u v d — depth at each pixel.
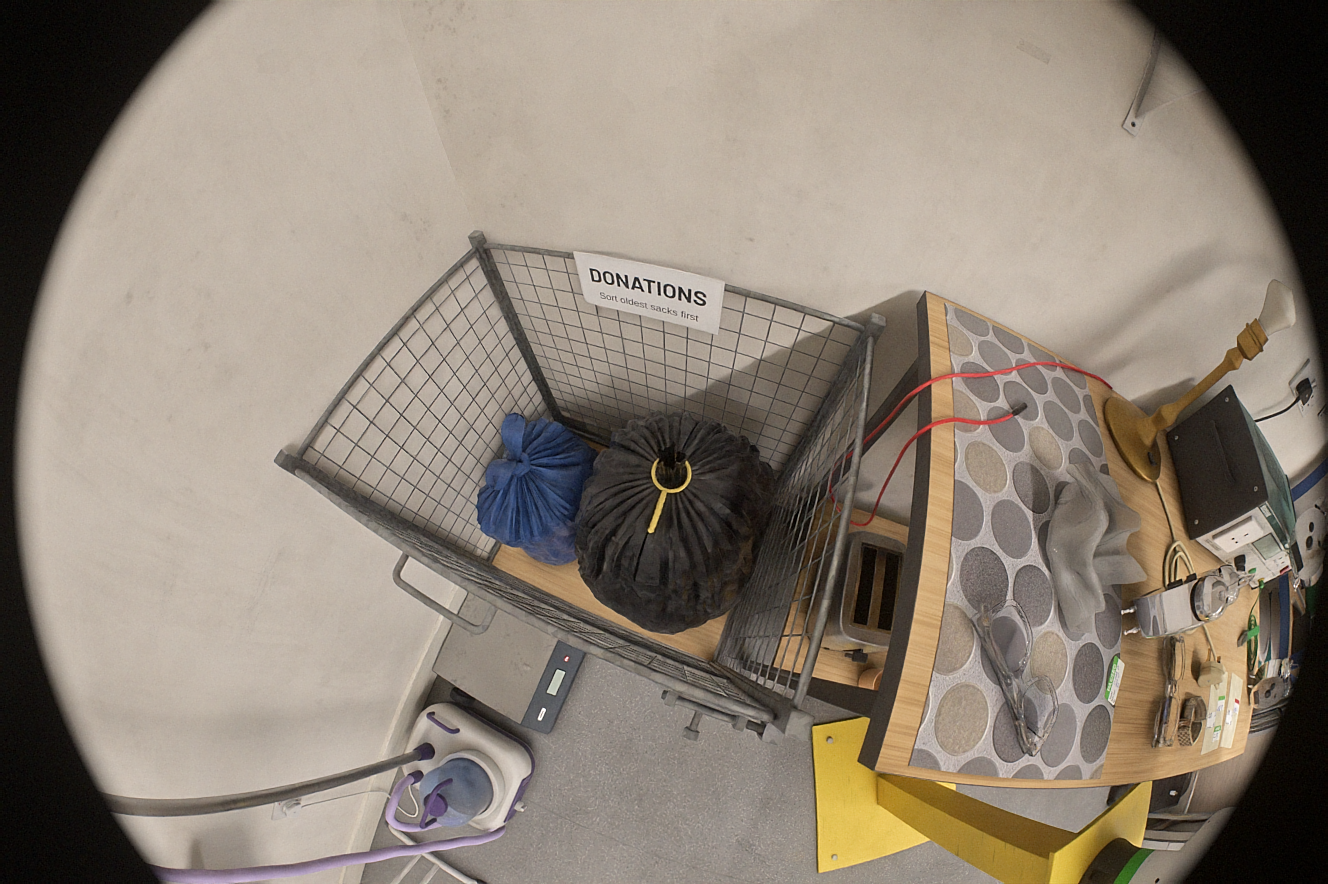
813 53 0.261
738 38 0.270
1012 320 0.425
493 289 0.754
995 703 0.225
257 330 0.342
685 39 0.286
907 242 0.416
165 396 0.230
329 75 0.238
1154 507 0.293
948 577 0.276
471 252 0.648
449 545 0.893
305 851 0.447
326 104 0.266
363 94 0.305
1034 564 0.275
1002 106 0.214
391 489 0.704
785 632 0.851
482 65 0.348
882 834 0.764
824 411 0.728
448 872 0.684
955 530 0.294
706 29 0.269
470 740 0.799
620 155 0.455
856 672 0.800
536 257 0.695
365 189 0.407
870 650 0.681
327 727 0.594
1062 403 0.362
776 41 0.261
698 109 0.365
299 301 0.391
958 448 0.331
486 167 0.523
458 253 0.654
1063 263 0.315
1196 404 0.289
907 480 0.878
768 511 0.678
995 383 0.371
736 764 0.908
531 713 0.919
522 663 0.971
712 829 0.821
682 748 0.933
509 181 0.542
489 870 0.729
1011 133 0.233
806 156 0.375
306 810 0.490
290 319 0.387
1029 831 0.342
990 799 0.768
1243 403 0.201
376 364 0.576
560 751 0.923
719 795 0.868
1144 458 0.303
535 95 0.389
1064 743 0.196
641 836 0.812
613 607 0.681
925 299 0.437
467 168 0.531
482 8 0.262
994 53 0.168
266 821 0.360
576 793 0.868
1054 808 0.686
